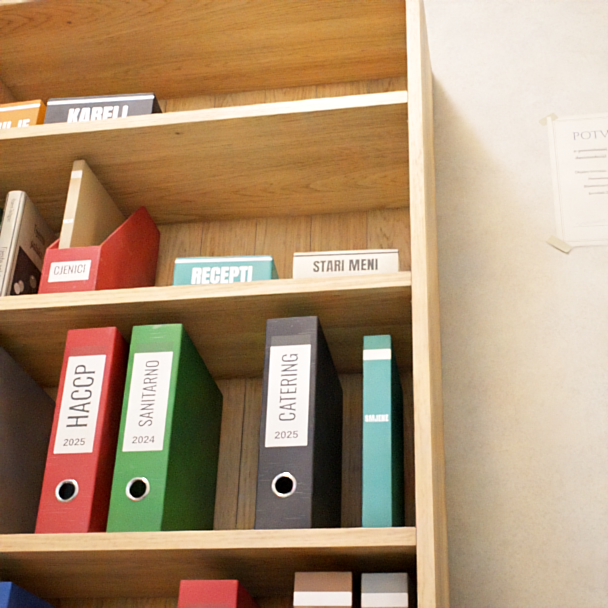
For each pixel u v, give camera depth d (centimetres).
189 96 209.3
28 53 198.9
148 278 181.7
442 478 152.5
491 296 175.8
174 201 187.0
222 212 189.9
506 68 199.3
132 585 152.2
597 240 177.2
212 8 186.4
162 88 207.2
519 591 151.2
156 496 135.7
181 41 194.5
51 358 170.1
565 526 154.6
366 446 137.5
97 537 133.6
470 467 161.8
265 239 188.8
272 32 191.6
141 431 140.7
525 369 168.1
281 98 204.7
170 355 145.8
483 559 154.5
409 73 161.5
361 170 176.3
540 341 170.1
